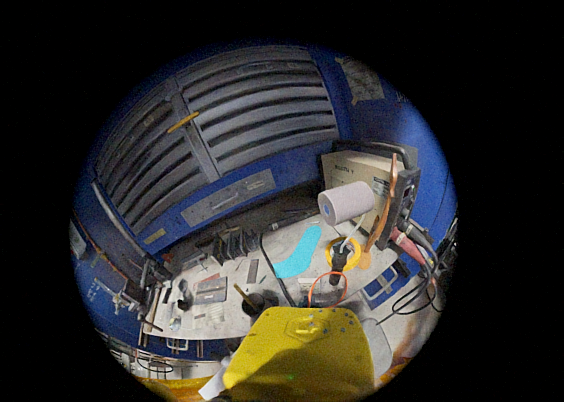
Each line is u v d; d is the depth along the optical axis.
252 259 0.456
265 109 0.316
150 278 0.472
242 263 0.468
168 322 0.327
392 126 0.174
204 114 0.282
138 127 0.203
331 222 0.147
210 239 0.621
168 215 0.456
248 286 0.380
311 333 0.068
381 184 0.202
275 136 0.419
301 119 0.354
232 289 0.389
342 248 0.203
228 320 0.303
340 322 0.074
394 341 0.346
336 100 0.282
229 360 0.057
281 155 0.424
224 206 0.497
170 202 0.441
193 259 0.557
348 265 0.270
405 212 0.181
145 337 0.276
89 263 0.151
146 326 0.313
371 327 0.296
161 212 0.455
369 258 0.271
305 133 0.395
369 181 0.240
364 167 0.234
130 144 0.229
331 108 0.320
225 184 0.449
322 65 0.158
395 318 0.489
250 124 0.356
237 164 0.428
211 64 0.140
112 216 0.251
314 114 0.369
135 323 0.281
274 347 0.057
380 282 0.533
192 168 0.393
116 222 0.271
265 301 0.250
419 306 0.375
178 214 0.467
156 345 0.308
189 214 0.478
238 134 0.363
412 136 0.119
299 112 0.341
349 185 0.132
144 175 0.338
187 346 0.248
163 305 0.405
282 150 0.430
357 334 0.053
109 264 0.279
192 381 0.504
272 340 0.065
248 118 0.329
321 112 0.362
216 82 0.207
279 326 0.083
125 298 0.169
